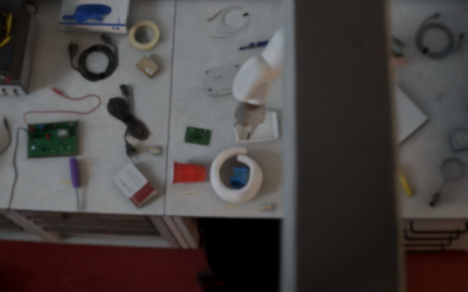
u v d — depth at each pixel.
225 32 2.845
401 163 2.555
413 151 2.566
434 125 2.594
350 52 0.467
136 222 2.889
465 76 2.652
